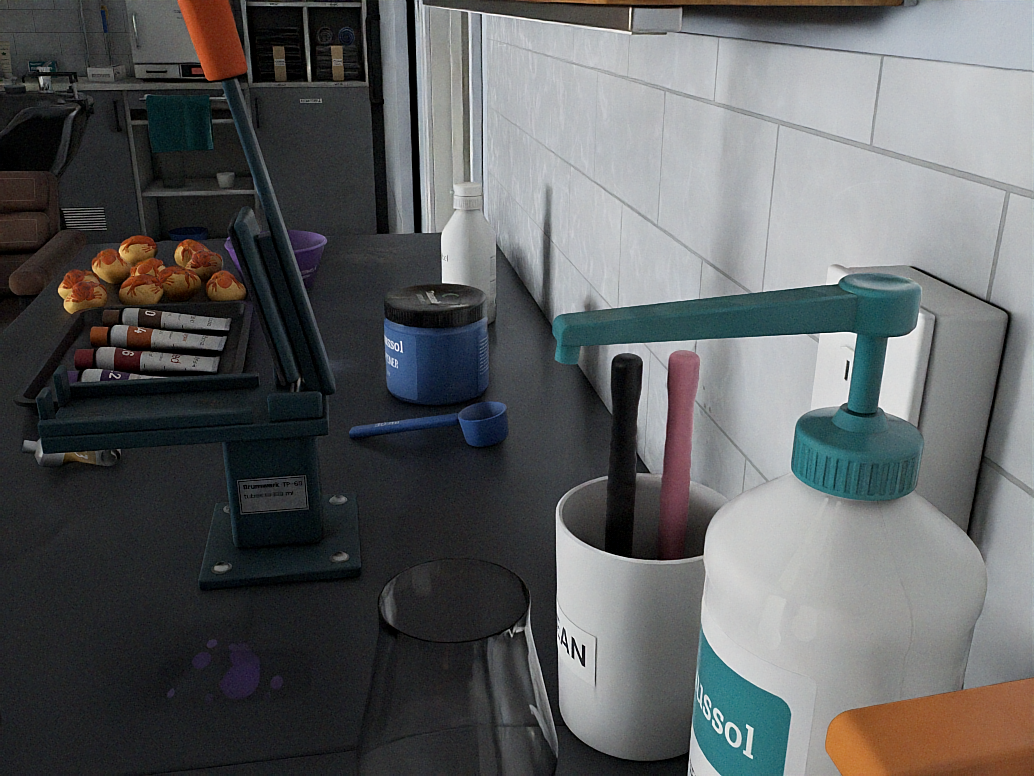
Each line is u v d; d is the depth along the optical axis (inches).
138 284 47.32
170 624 24.36
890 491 10.90
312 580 26.23
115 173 180.75
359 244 61.29
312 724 21.07
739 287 23.95
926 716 4.59
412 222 122.97
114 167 180.35
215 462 32.76
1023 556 14.24
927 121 15.91
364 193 190.05
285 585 26.00
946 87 15.36
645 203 30.96
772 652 11.08
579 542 18.82
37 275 98.11
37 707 21.51
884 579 10.64
